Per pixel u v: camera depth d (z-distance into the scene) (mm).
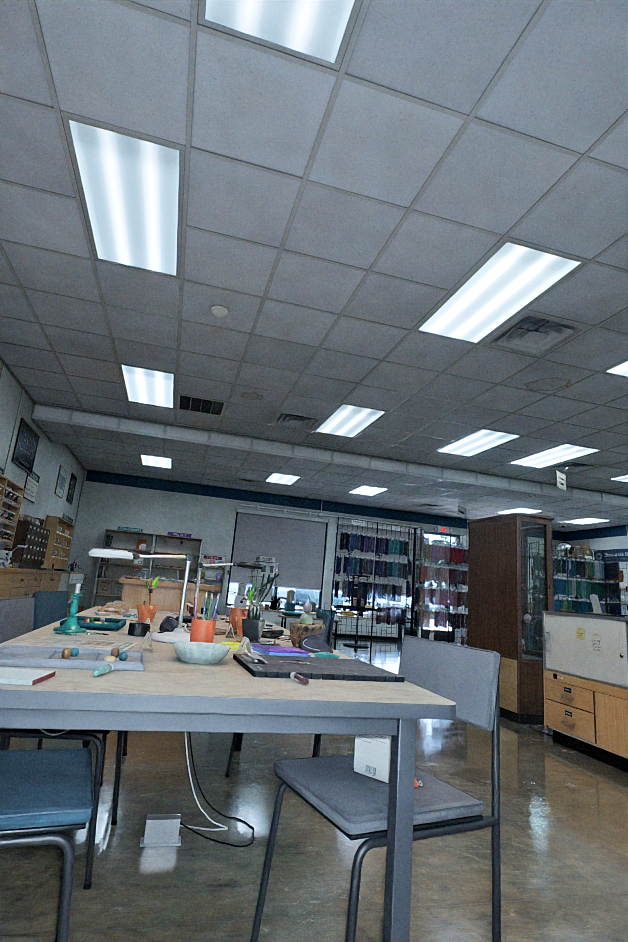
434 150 2488
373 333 4272
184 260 3517
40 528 7194
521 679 4404
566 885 1830
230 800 2300
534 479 8590
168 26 2033
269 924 1479
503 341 4247
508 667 4540
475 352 4446
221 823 2073
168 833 1879
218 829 2011
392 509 12731
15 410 6177
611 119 2255
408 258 3293
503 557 4830
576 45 1973
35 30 2088
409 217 2940
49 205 3098
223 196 2900
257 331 4410
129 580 4952
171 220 3142
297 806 2298
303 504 12167
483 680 1390
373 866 1845
